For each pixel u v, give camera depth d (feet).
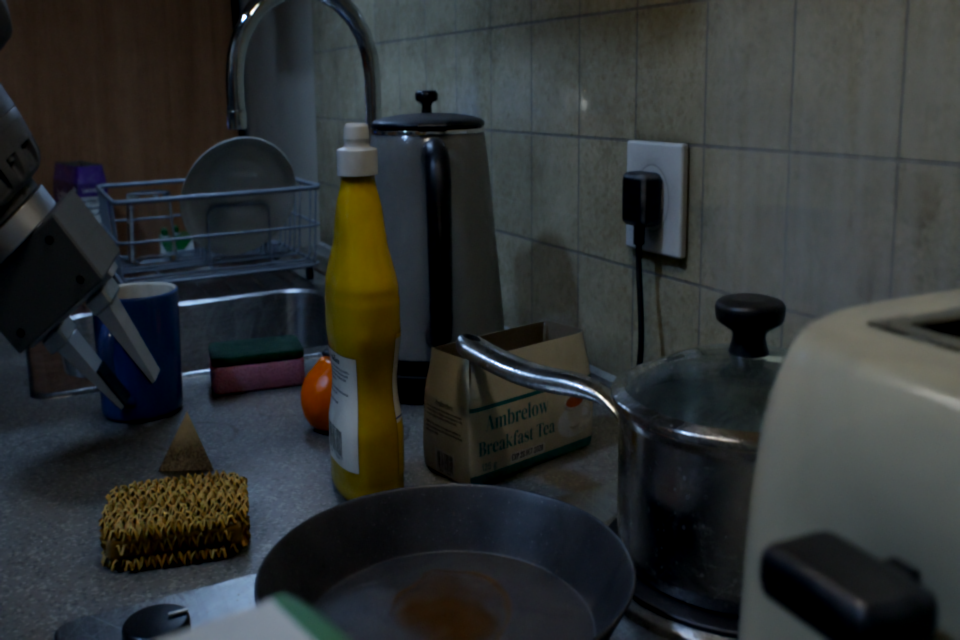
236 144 4.771
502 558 1.839
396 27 4.608
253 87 7.439
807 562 0.655
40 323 2.289
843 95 2.198
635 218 2.789
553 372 2.104
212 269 4.805
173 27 7.363
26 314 2.278
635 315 3.015
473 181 2.994
